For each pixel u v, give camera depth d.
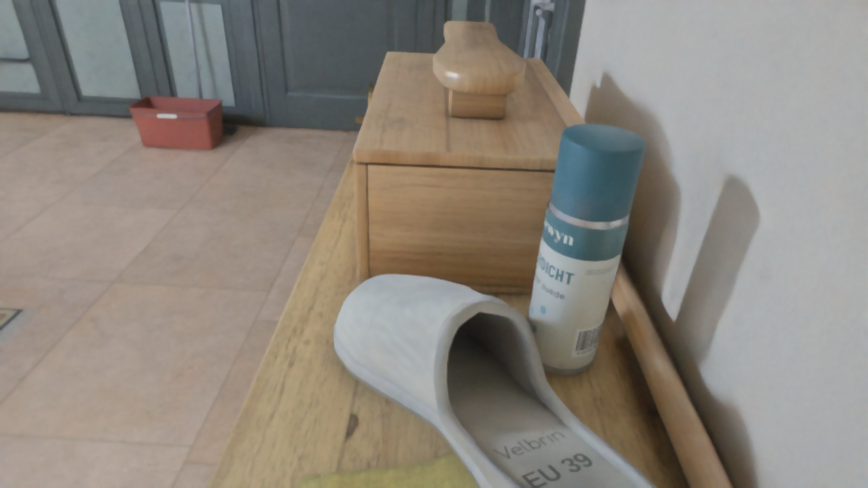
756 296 0.327
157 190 2.813
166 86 3.564
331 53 3.418
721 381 0.361
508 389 0.342
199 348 1.841
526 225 0.455
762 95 0.333
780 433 0.298
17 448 1.483
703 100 0.410
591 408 0.382
